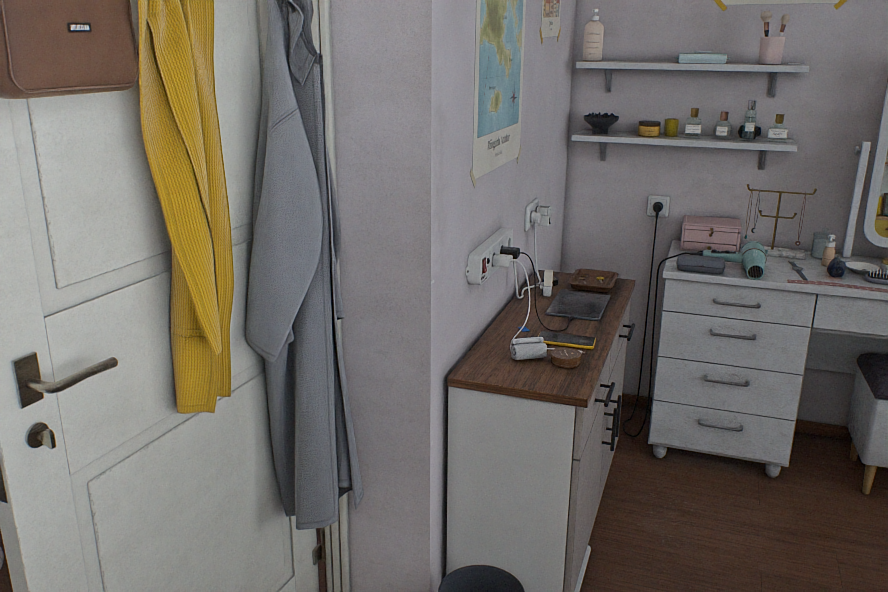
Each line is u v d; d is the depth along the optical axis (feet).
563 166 10.501
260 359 5.846
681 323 9.269
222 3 4.955
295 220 5.264
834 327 8.706
